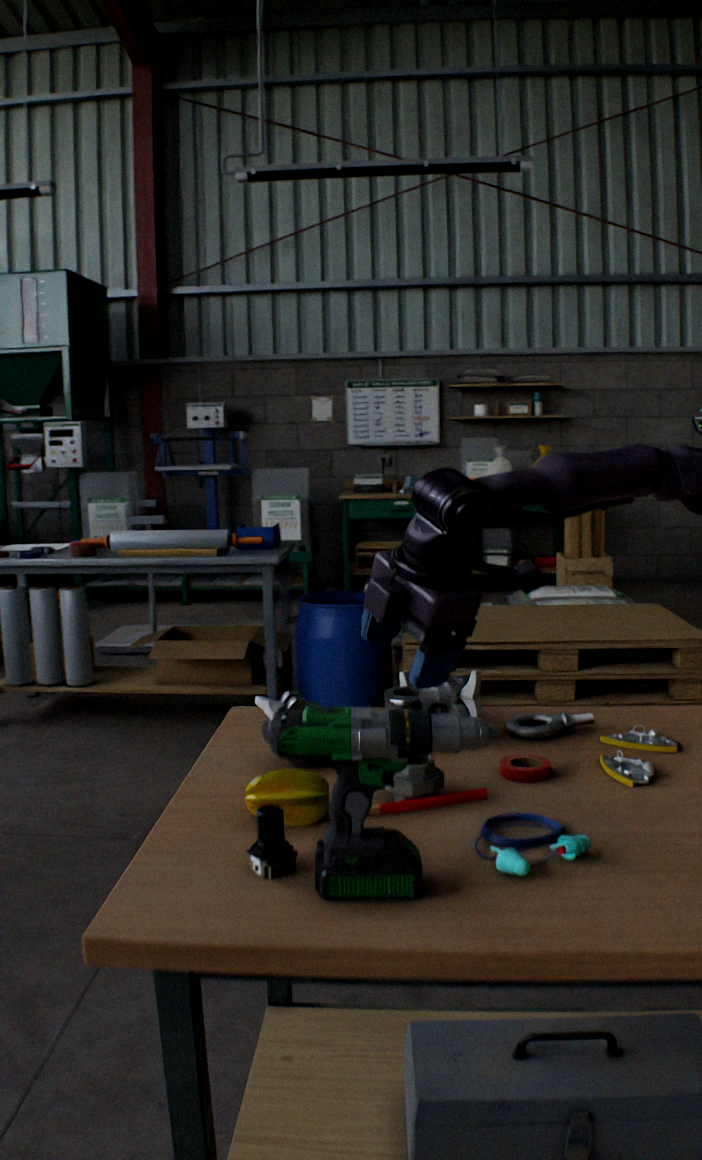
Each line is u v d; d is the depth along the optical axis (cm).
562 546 728.0
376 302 746.0
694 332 723.3
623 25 694.8
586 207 716.6
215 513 721.5
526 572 82.2
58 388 685.9
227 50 722.4
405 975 82.9
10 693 441.8
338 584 748.4
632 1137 113.5
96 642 552.3
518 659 394.9
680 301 722.4
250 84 718.2
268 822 97.3
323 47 717.7
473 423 720.4
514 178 718.3
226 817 113.9
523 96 711.0
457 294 738.6
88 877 251.2
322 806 111.4
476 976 82.3
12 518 765.1
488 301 734.6
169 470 662.6
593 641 360.2
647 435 709.6
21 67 738.6
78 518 651.2
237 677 390.3
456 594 76.4
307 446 734.6
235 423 737.0
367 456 731.5
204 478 745.7
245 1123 129.3
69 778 328.3
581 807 114.0
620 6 686.7
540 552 730.3
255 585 668.4
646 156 706.2
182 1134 93.7
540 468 78.6
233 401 734.6
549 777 124.6
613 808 113.2
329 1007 162.1
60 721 396.6
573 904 89.7
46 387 663.2
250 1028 182.1
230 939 84.9
